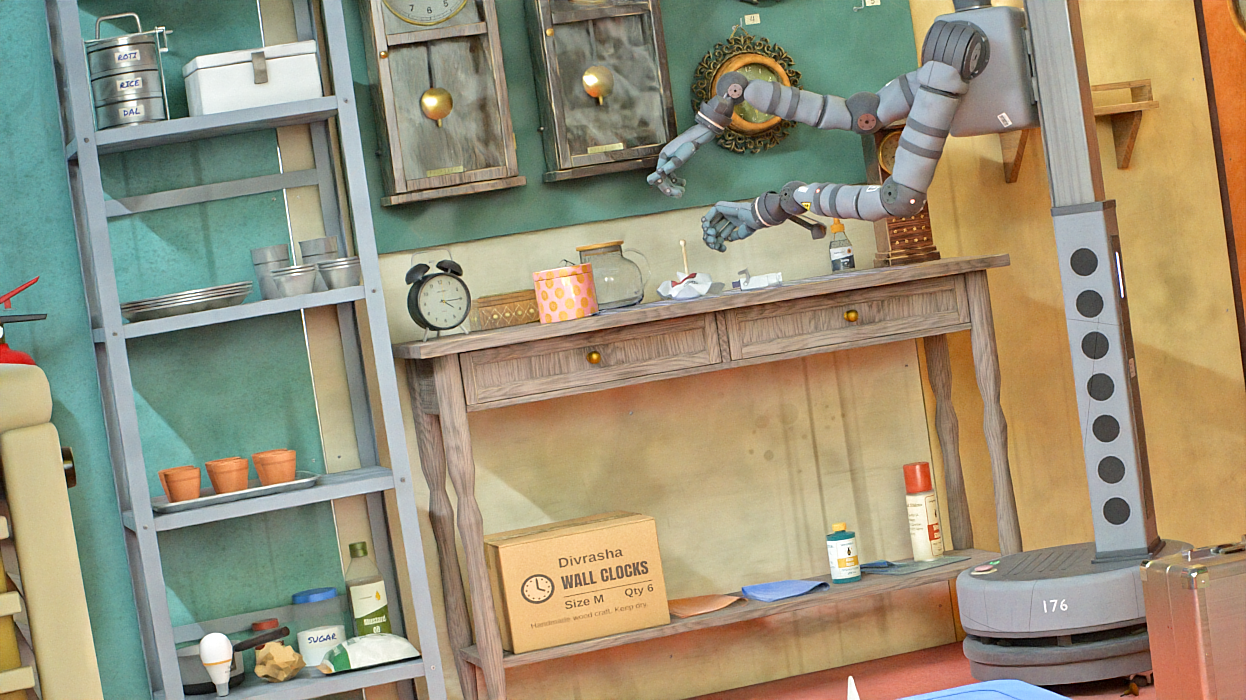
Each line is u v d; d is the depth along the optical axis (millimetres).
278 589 4888
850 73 5189
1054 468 5438
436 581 4996
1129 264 5460
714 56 5085
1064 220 4628
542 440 5046
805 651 5277
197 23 4734
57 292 4689
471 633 4940
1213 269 5532
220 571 4845
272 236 4824
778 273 4856
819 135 5177
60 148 4666
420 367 4815
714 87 5043
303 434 4879
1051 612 4605
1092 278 4633
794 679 5245
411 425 4952
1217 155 5533
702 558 5183
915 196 4571
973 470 5373
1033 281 5385
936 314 4974
